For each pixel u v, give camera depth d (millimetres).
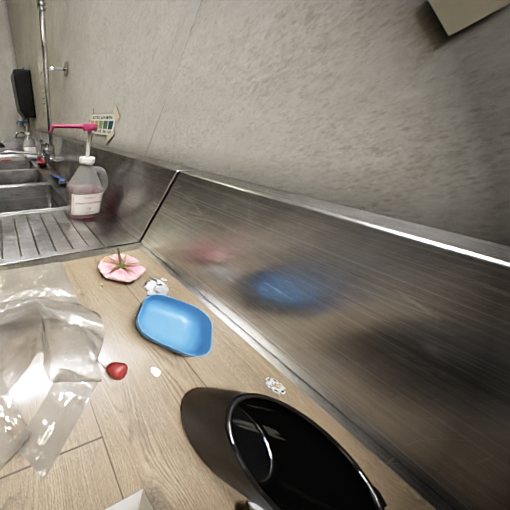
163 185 363
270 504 117
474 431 139
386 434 180
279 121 224
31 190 947
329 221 178
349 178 188
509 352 121
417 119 150
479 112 131
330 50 179
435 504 159
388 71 156
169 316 302
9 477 169
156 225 414
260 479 164
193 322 286
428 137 148
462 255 127
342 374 198
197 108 309
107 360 251
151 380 232
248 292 266
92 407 210
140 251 458
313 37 186
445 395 146
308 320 212
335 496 131
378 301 164
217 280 308
